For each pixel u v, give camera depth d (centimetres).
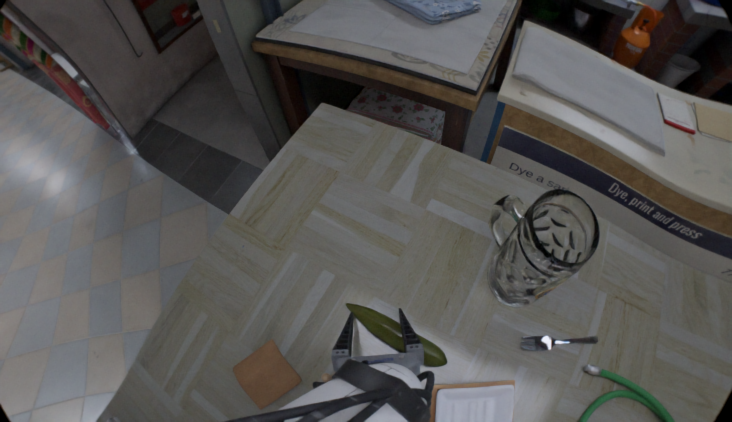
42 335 125.7
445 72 74.6
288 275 54.7
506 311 48.4
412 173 62.9
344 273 54.2
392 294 51.7
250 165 170.7
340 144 68.0
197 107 201.9
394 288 52.2
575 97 61.3
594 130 58.1
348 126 70.4
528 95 63.8
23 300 137.6
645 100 60.7
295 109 119.3
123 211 164.3
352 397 17.3
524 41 72.6
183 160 178.2
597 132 57.8
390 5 94.3
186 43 202.3
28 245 159.1
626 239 51.3
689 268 45.8
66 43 121.7
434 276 52.6
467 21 87.1
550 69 66.0
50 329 127.3
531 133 68.0
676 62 179.6
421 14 85.6
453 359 45.6
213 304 52.8
